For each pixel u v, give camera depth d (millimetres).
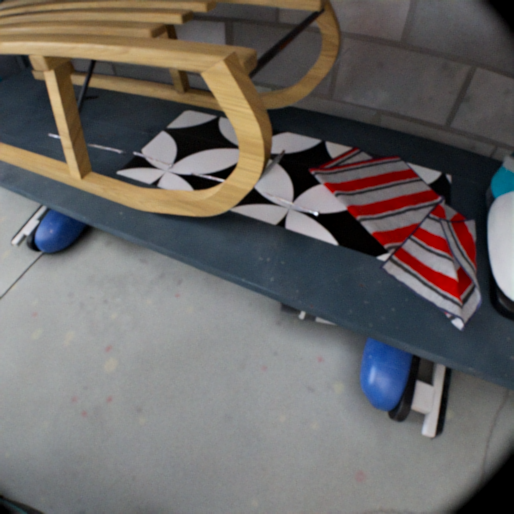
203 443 456
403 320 344
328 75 658
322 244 417
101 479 423
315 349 545
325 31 452
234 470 431
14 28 416
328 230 432
